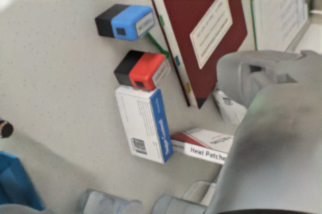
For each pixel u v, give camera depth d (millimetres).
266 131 122
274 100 136
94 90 680
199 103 883
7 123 502
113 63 702
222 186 115
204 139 860
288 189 104
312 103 129
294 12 1237
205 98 898
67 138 654
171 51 815
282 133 119
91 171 709
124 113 731
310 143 112
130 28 622
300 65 177
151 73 677
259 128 124
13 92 565
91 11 644
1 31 535
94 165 712
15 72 562
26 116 588
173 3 754
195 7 808
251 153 117
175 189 924
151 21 649
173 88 848
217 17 876
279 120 124
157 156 747
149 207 860
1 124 502
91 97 678
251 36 1067
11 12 541
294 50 1305
